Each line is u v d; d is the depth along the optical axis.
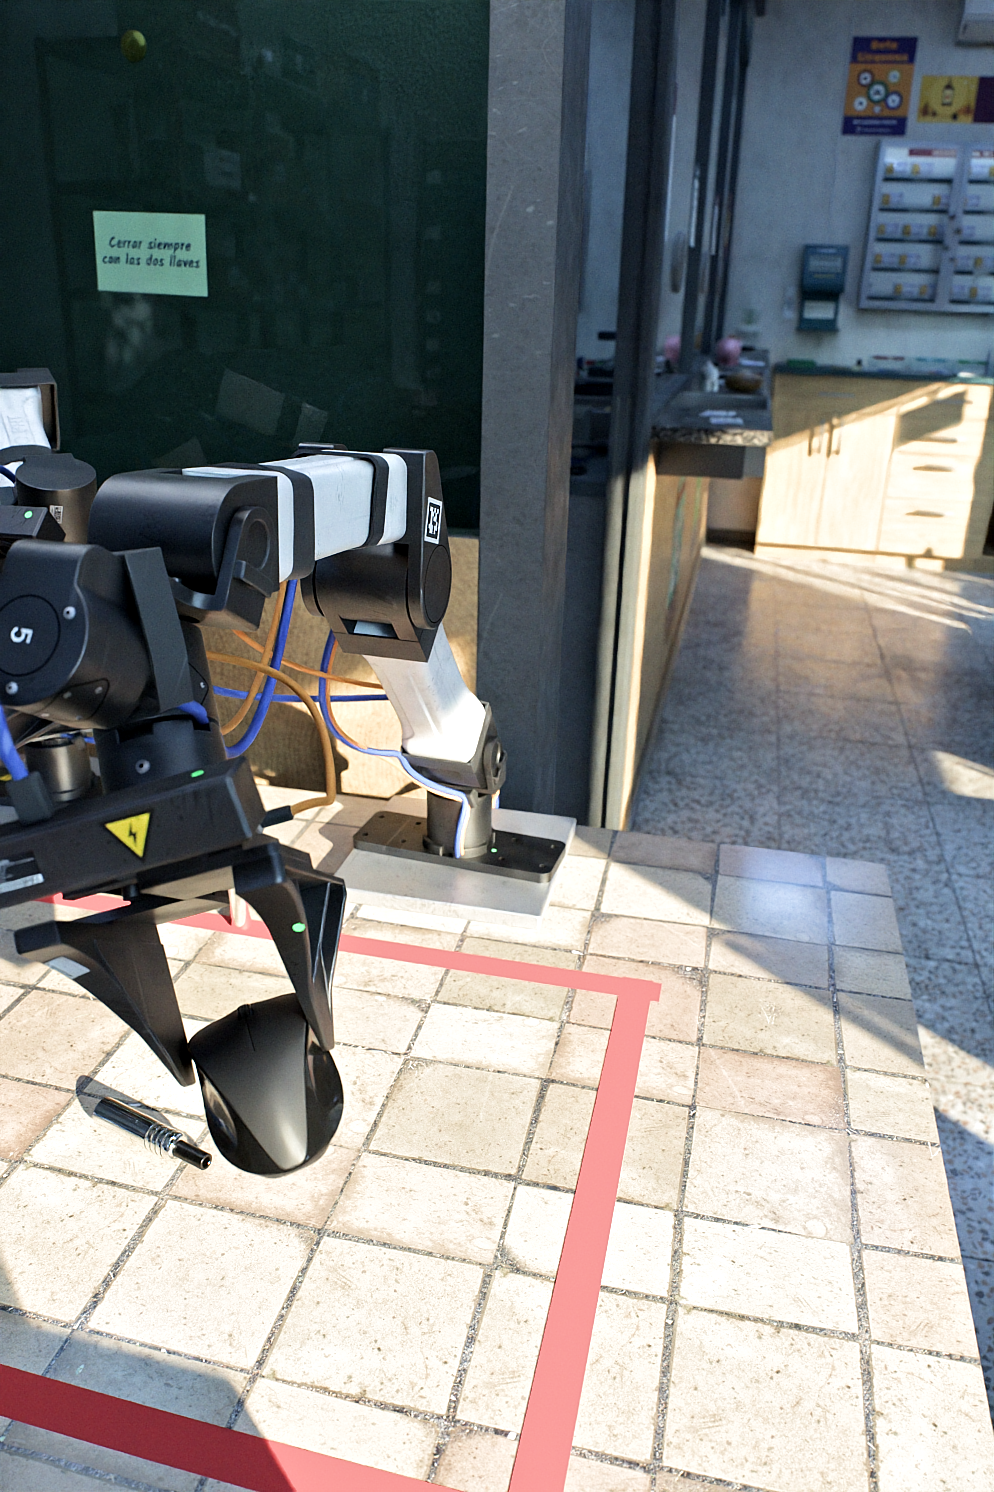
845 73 4.988
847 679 3.877
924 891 2.503
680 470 2.388
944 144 4.937
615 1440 0.525
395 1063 0.784
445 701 0.872
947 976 2.189
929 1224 0.655
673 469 2.390
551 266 1.027
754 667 3.974
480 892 0.980
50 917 0.949
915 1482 0.507
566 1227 0.649
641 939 0.942
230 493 0.491
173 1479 0.501
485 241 1.032
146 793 0.399
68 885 0.399
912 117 4.994
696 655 4.087
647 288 1.966
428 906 0.966
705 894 1.014
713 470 2.372
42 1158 0.687
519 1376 0.557
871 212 5.115
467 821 1.000
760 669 3.954
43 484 0.779
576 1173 0.689
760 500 5.769
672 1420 0.535
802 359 5.509
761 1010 0.851
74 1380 0.546
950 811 2.898
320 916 0.502
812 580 5.208
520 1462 0.514
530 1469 0.510
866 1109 0.749
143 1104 0.736
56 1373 0.549
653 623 2.841
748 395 2.892
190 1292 0.598
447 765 0.946
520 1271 0.618
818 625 4.501
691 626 4.438
